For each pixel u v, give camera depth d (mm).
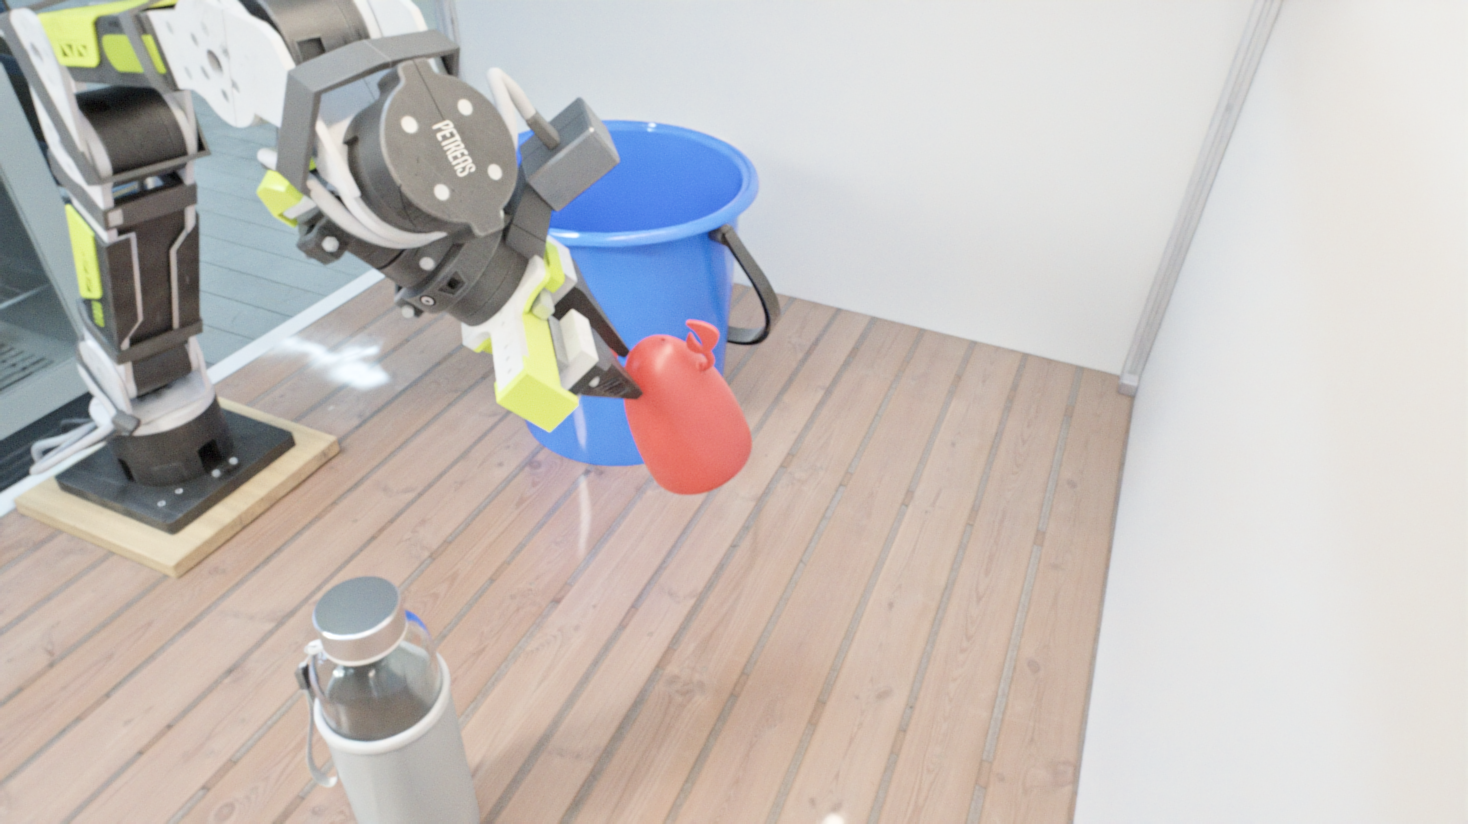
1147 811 442
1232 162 817
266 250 3061
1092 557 843
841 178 1090
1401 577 244
